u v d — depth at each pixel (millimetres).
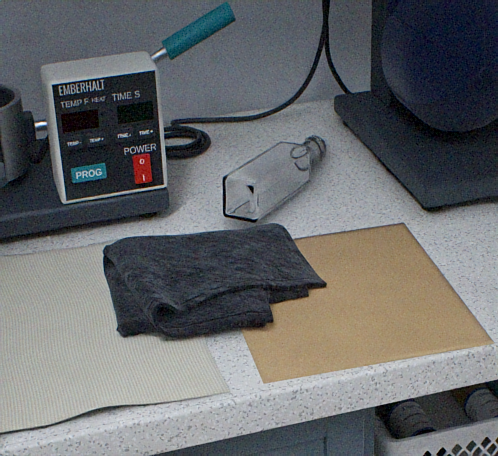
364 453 1178
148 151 1284
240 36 1567
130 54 1278
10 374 1065
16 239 1305
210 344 1109
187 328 1107
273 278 1170
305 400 1055
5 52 1476
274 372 1066
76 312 1160
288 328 1130
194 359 1085
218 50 1567
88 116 1240
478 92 1332
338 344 1103
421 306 1159
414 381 1085
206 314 1117
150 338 1118
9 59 1482
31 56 1489
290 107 1623
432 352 1088
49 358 1091
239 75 1595
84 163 1267
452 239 1278
